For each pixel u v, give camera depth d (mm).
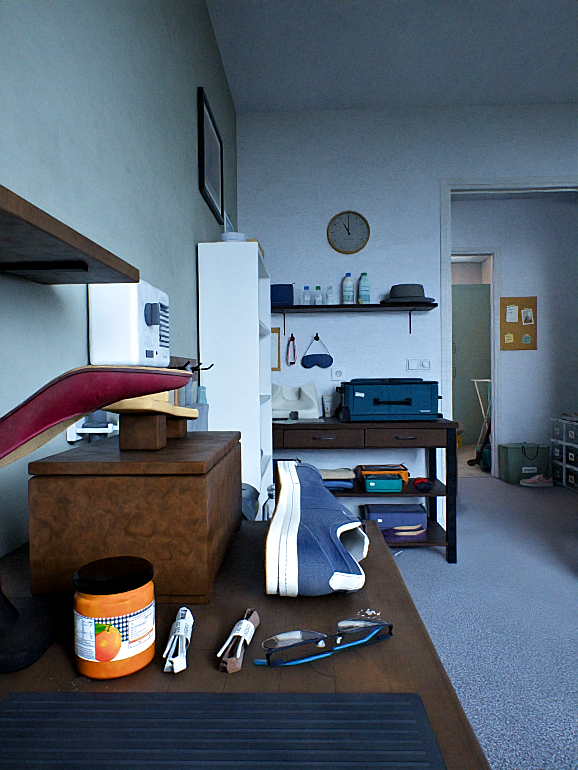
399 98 3132
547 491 4444
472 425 7324
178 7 1797
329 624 516
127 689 413
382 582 618
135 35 1334
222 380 2014
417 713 374
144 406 582
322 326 3283
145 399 584
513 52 2693
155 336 1125
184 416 736
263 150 3276
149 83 1450
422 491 2839
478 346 7303
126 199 1254
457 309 7304
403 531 2910
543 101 3186
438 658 453
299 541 575
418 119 3239
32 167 823
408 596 579
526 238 4993
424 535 2817
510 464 4755
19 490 776
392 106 3225
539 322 5002
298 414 3092
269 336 2667
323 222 3271
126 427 637
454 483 2786
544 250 4989
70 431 925
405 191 3250
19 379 779
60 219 915
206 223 2261
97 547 561
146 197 1412
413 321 3262
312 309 3123
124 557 479
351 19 2427
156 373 472
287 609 550
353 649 469
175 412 698
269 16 2400
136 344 1007
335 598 576
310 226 3274
